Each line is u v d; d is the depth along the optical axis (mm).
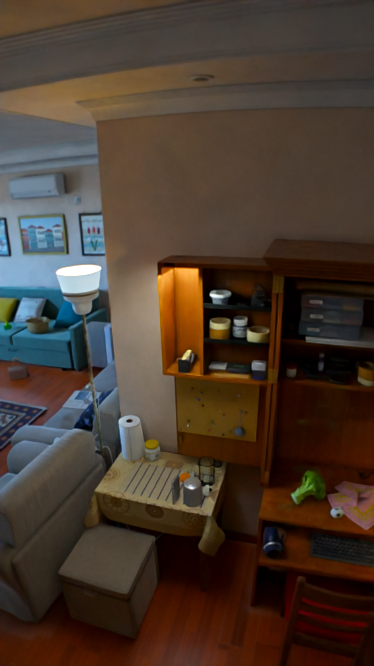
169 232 1929
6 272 5925
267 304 1722
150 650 1890
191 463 2304
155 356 2216
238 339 1779
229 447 2140
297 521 1764
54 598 2088
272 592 2192
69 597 1942
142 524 2088
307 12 1048
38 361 5105
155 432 2419
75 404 3433
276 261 1338
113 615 1887
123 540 2076
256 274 1752
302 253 1411
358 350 1849
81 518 2290
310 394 2004
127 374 2314
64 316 5281
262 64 1258
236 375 1823
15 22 1166
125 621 1877
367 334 1689
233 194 1777
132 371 2296
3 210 5532
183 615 2075
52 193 5057
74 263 5534
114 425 2539
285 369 1873
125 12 1142
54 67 1334
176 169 1803
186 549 2515
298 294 1833
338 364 1829
